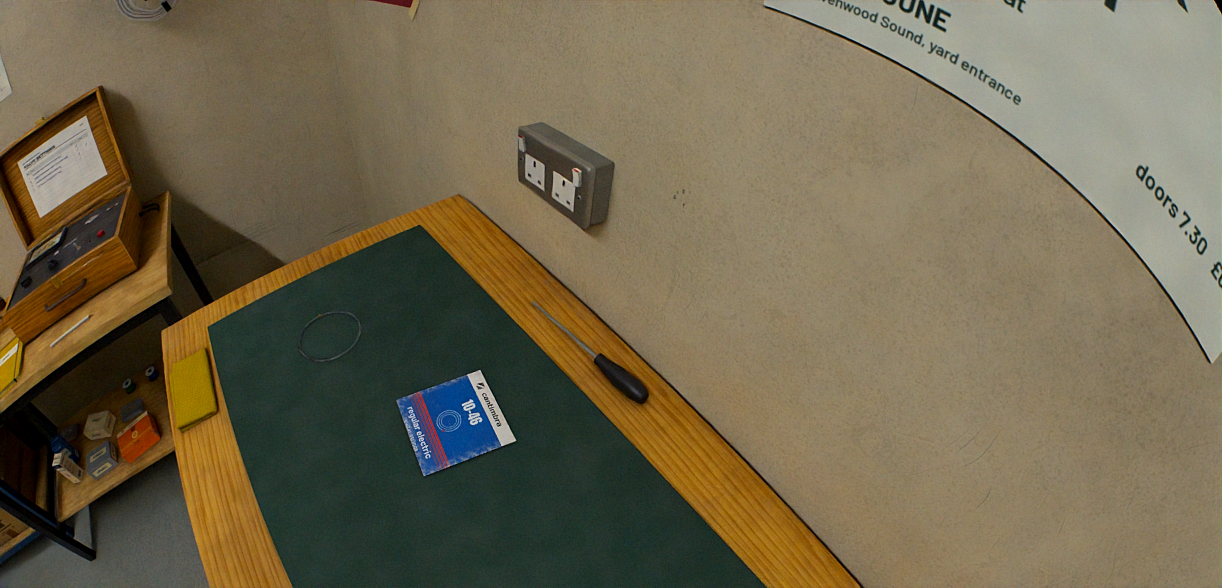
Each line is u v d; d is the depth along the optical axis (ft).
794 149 1.038
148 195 3.464
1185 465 0.291
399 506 1.563
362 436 1.722
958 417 0.935
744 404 1.690
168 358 1.929
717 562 1.472
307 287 2.216
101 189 2.872
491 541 1.506
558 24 1.456
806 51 0.846
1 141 1.826
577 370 1.964
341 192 5.046
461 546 1.490
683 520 1.566
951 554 1.063
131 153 3.050
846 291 1.115
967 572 1.015
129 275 2.738
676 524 1.557
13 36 1.285
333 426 1.741
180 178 3.613
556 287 2.265
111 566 3.611
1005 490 0.844
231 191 4.122
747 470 1.701
